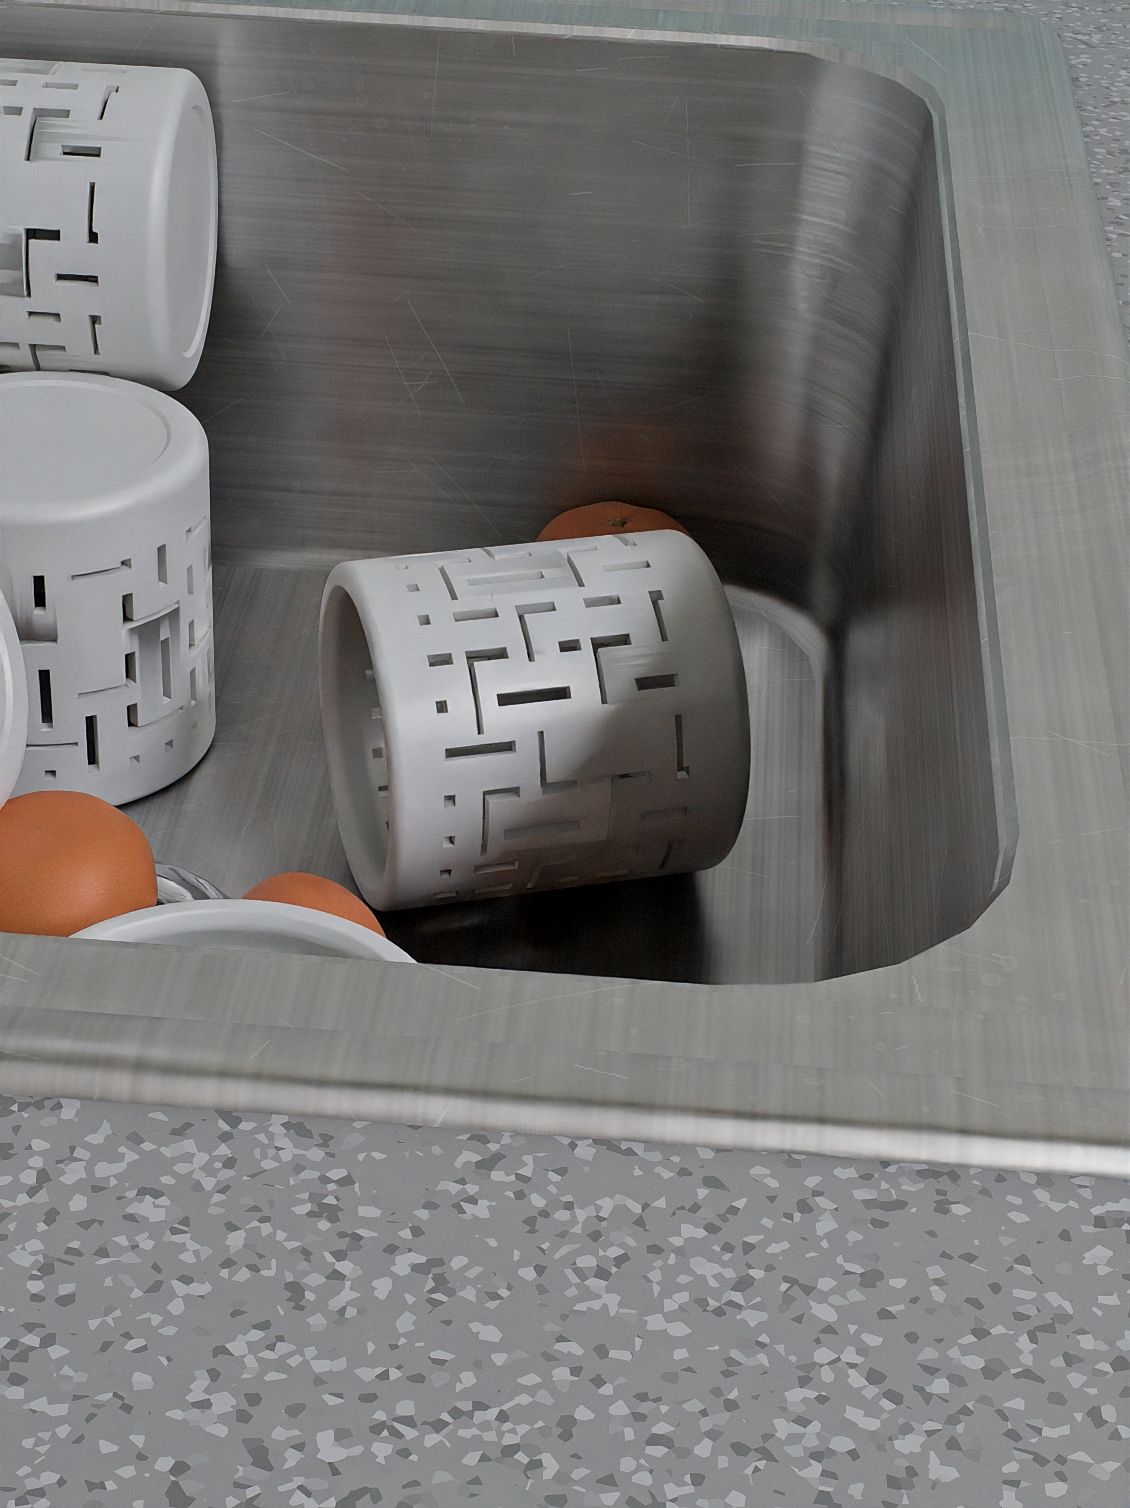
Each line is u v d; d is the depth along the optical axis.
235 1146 0.428
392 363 0.910
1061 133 0.794
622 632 0.741
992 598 0.575
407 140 0.878
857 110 0.855
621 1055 0.445
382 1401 0.385
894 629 0.735
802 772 0.846
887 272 0.856
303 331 0.907
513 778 0.732
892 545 0.769
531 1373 0.391
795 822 0.823
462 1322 0.398
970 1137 0.431
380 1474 0.374
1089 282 0.706
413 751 0.724
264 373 0.914
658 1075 0.439
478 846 0.739
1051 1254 0.415
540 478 0.924
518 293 0.897
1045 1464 0.380
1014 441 0.633
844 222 0.869
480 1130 0.433
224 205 0.891
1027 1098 0.438
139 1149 0.427
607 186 0.880
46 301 0.814
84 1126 0.430
